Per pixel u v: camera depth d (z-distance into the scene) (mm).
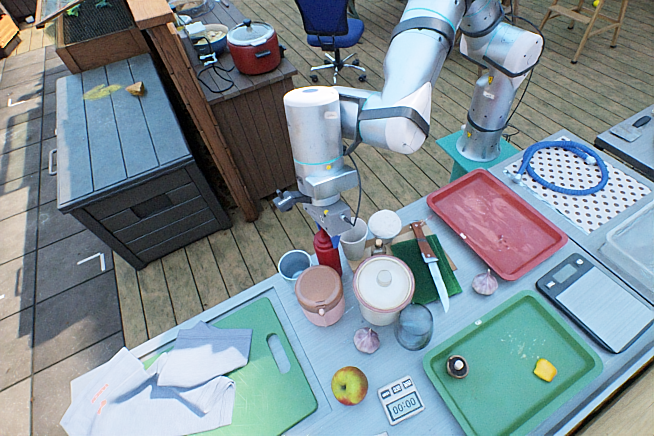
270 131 1830
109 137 1780
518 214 962
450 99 2839
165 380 703
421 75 575
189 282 1912
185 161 1651
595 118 2564
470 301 815
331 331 793
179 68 1341
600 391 642
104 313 1828
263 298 850
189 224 1955
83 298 1894
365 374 729
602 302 771
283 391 714
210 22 2069
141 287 1912
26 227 2257
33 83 3513
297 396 706
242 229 2124
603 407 673
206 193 1860
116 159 1661
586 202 976
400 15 3943
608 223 927
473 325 750
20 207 2379
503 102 1019
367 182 2305
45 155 2735
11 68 3772
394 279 686
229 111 1632
